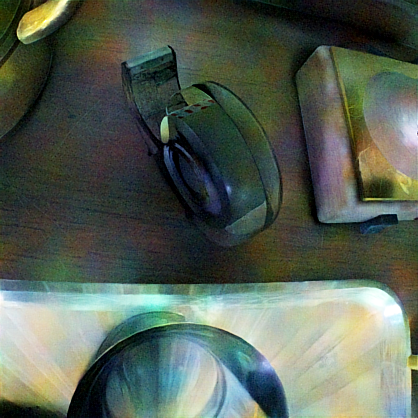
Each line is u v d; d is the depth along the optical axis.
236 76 0.213
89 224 0.172
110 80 0.193
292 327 0.180
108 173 0.180
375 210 0.168
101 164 0.180
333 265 0.198
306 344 0.180
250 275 0.185
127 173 0.183
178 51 0.208
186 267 0.178
